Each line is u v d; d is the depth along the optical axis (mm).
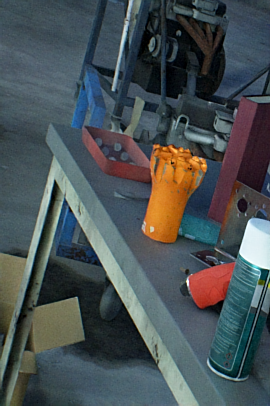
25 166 4821
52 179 2197
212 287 1525
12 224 4110
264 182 2258
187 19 5901
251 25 13088
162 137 3688
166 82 5935
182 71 5936
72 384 3113
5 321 2943
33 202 4420
